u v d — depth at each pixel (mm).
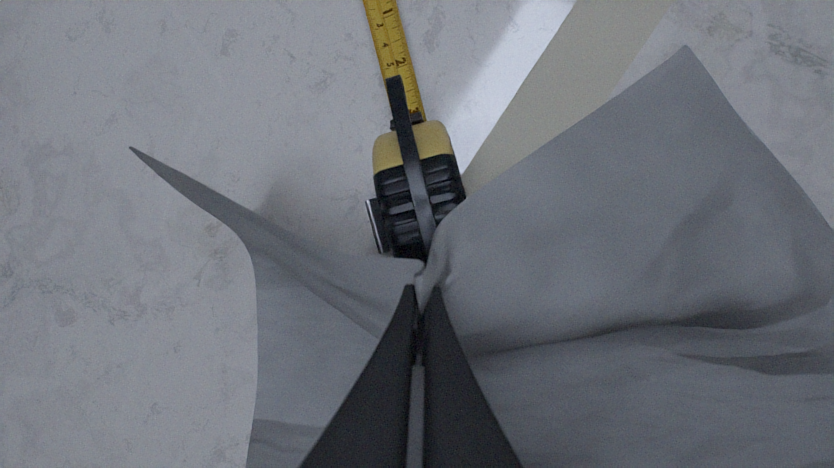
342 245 224
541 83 211
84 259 241
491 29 213
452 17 215
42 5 242
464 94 215
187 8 232
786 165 198
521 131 212
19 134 245
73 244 242
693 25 202
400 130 148
